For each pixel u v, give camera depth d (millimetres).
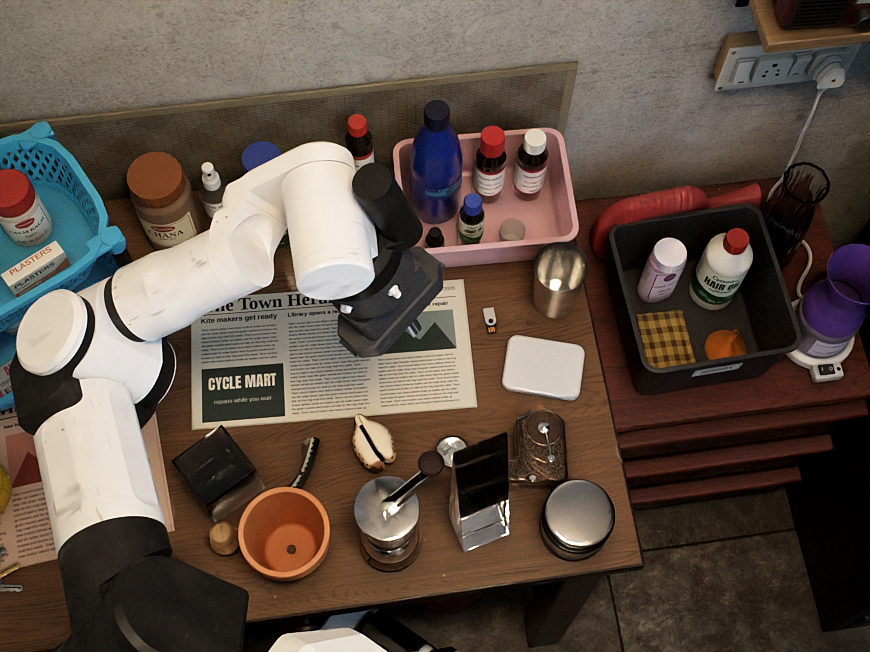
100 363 1023
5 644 1428
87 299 1033
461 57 1530
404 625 2005
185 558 1475
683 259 1692
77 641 906
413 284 1114
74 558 929
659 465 1913
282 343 1591
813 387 1761
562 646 2172
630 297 1808
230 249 984
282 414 1551
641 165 1852
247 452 1532
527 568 1481
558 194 1656
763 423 1770
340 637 924
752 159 1887
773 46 1344
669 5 1496
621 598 2210
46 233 1427
